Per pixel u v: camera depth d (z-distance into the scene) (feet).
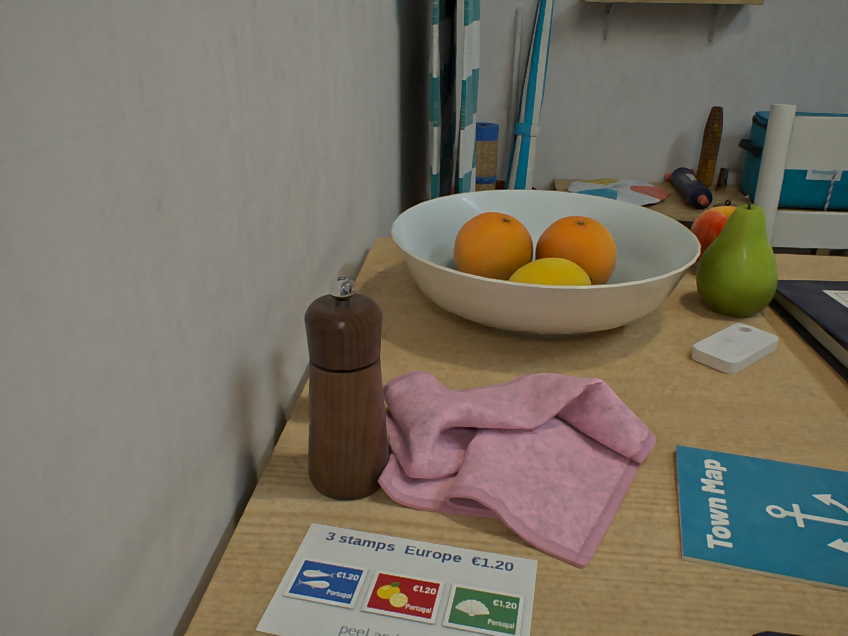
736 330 1.998
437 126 3.443
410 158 4.174
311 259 1.922
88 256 0.842
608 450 1.518
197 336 1.177
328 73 2.008
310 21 1.787
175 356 1.096
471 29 3.347
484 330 2.058
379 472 1.384
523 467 1.414
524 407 1.546
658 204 6.814
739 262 2.058
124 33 0.897
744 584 1.196
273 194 1.553
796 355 1.942
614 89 7.295
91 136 0.835
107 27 0.858
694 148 7.463
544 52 6.976
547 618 1.127
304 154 1.794
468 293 1.819
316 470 1.373
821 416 1.668
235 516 1.412
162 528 1.081
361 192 2.625
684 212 6.584
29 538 0.757
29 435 0.748
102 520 0.904
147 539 1.033
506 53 7.248
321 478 1.369
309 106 1.819
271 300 1.578
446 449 1.461
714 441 1.571
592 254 2.112
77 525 0.848
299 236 1.787
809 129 3.205
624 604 1.155
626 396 1.738
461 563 1.229
